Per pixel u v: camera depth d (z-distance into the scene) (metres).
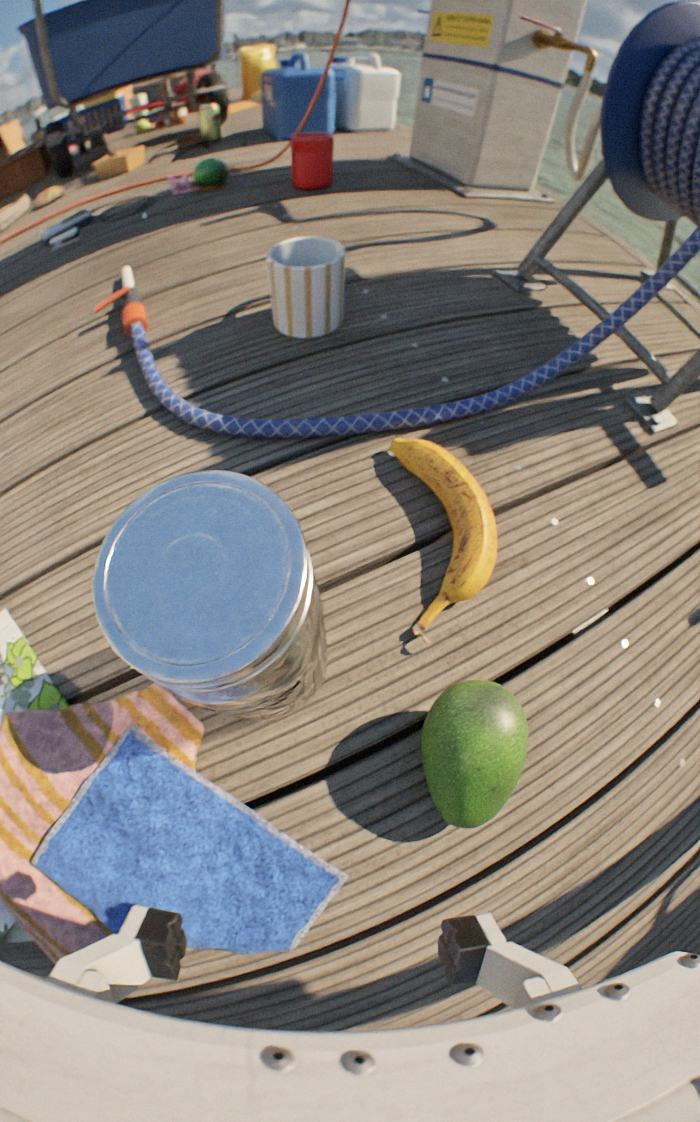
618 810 0.288
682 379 0.389
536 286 0.516
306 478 0.374
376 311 0.468
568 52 0.332
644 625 0.346
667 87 0.166
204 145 0.800
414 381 0.425
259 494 0.170
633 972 0.064
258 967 0.232
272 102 0.700
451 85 0.479
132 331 0.413
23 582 0.326
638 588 0.572
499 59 0.362
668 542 0.380
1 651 0.293
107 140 1.067
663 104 0.189
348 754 0.298
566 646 0.336
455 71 0.442
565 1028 0.052
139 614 0.150
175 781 0.257
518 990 0.080
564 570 0.359
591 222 0.695
